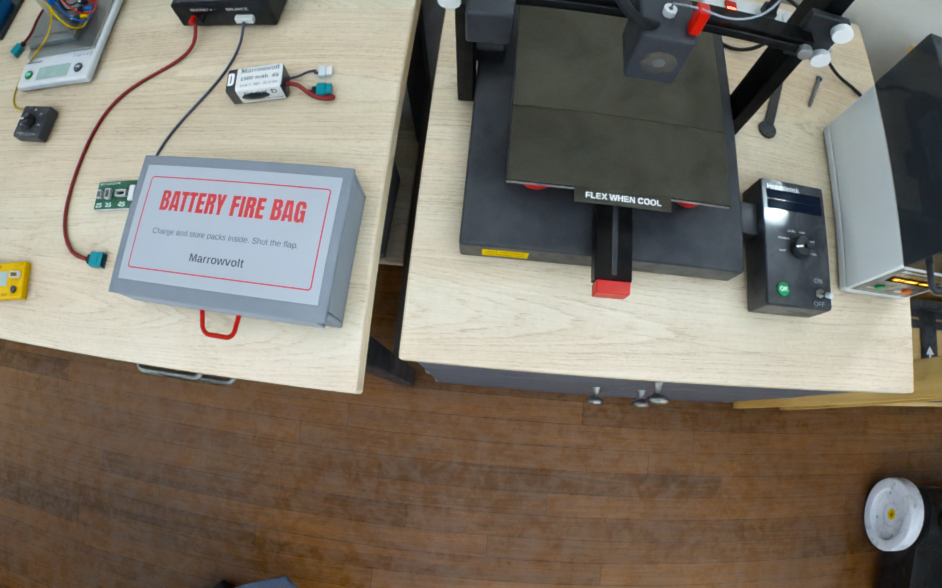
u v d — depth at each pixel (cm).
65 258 57.2
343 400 128.6
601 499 123.8
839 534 120.4
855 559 118.7
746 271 60.0
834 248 61.8
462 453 126.2
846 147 59.4
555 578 119.7
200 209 51.3
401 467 125.4
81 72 60.8
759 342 59.3
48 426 125.9
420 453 126.1
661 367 58.8
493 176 57.8
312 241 50.5
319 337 55.4
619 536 121.8
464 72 58.4
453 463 125.7
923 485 122.4
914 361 69.7
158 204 51.4
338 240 50.6
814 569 118.6
